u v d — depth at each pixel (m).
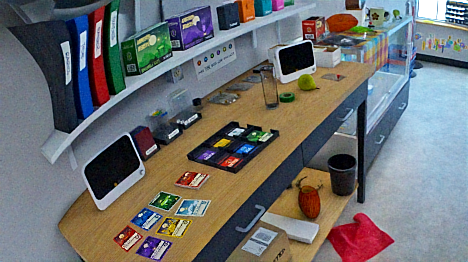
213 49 1.349
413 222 2.078
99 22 0.504
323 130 1.305
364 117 1.793
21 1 0.423
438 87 3.673
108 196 0.847
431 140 2.796
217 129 1.155
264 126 1.157
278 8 1.344
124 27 0.844
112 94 0.715
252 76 1.537
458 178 2.407
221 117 1.226
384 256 1.883
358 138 1.896
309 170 2.214
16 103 0.494
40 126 0.578
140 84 0.776
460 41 4.009
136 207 0.849
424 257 1.872
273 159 1.003
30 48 0.460
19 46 0.476
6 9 0.454
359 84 1.503
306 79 1.337
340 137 2.094
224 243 0.889
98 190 0.806
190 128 1.173
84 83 0.574
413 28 3.865
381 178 2.407
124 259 0.708
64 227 0.781
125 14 0.807
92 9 0.600
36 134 0.568
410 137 2.829
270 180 1.037
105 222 0.803
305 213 1.846
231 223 0.899
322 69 1.582
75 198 0.880
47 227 0.722
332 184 1.992
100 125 0.924
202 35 0.984
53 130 0.670
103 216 0.821
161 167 0.990
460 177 2.416
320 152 2.235
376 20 2.114
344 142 2.107
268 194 1.047
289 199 2.002
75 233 0.765
